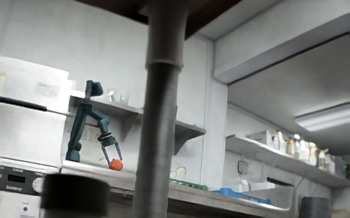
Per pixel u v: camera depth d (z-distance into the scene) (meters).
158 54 0.427
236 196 2.339
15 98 1.752
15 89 1.751
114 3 0.484
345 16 1.839
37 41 2.494
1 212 1.716
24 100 1.771
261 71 2.834
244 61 2.765
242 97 3.411
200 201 2.148
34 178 1.784
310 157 3.692
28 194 1.770
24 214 1.764
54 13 2.549
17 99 1.756
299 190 4.050
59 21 2.567
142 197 0.418
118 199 2.592
